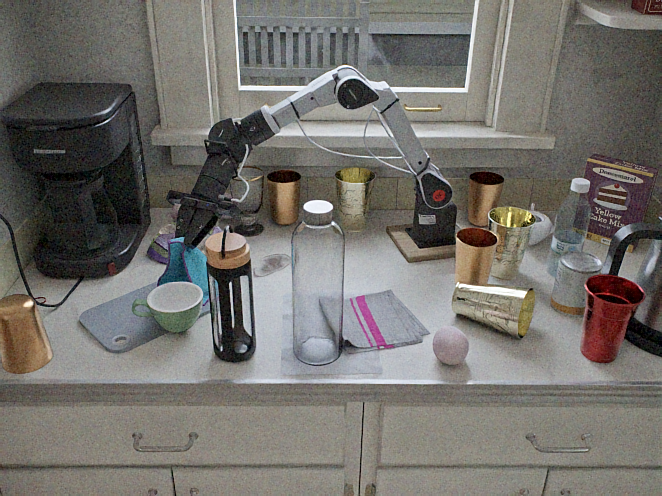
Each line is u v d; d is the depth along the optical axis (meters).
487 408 1.107
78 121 1.154
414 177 1.403
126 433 1.125
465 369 1.082
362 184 1.420
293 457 1.158
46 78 1.436
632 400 1.070
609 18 1.219
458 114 1.528
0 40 1.242
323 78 1.242
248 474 1.178
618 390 1.061
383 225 1.524
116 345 1.112
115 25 1.383
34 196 1.389
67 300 1.240
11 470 1.170
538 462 1.171
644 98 1.475
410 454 1.158
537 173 1.561
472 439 1.142
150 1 1.333
